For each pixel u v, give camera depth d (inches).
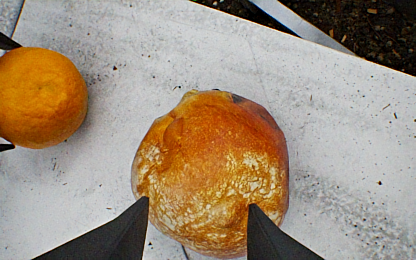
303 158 9.77
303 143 9.78
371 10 36.71
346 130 9.47
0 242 12.76
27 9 12.77
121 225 4.75
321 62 9.72
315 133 9.70
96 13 11.90
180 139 8.42
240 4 40.94
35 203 12.37
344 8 37.57
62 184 12.07
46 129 9.92
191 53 10.85
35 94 9.64
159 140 9.09
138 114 11.31
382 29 36.36
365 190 9.28
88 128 11.84
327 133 9.61
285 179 8.63
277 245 4.49
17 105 9.45
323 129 9.64
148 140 9.23
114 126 11.55
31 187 12.44
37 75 9.76
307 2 38.74
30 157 12.50
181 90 10.90
